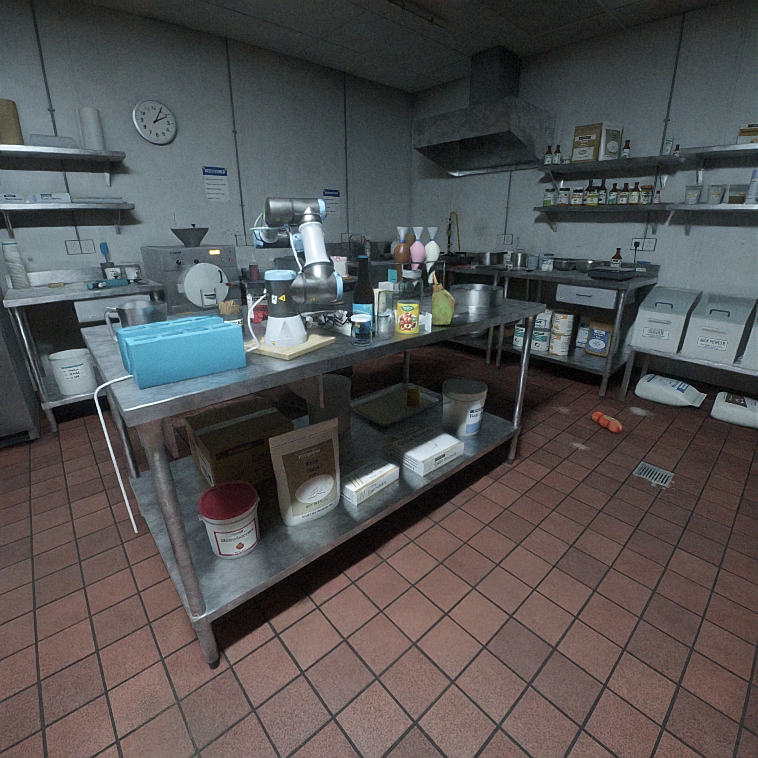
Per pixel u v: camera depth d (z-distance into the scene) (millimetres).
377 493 1542
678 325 2568
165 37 2721
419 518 1747
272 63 3272
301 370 1003
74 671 1090
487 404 2893
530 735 958
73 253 2725
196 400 839
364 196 4298
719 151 2358
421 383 3289
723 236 2659
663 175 2787
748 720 954
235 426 1606
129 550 1548
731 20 2313
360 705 1034
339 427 1978
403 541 1616
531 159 3514
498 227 3981
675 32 2546
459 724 988
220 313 1232
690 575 1419
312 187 3856
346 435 1979
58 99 2435
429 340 1317
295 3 2523
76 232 2701
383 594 1374
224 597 1090
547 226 3599
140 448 2297
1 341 2058
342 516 1416
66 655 1134
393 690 1071
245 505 1187
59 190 2580
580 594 1360
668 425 2567
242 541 1213
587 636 1211
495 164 3787
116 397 809
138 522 1704
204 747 933
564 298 2973
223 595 1096
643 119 2835
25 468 2077
